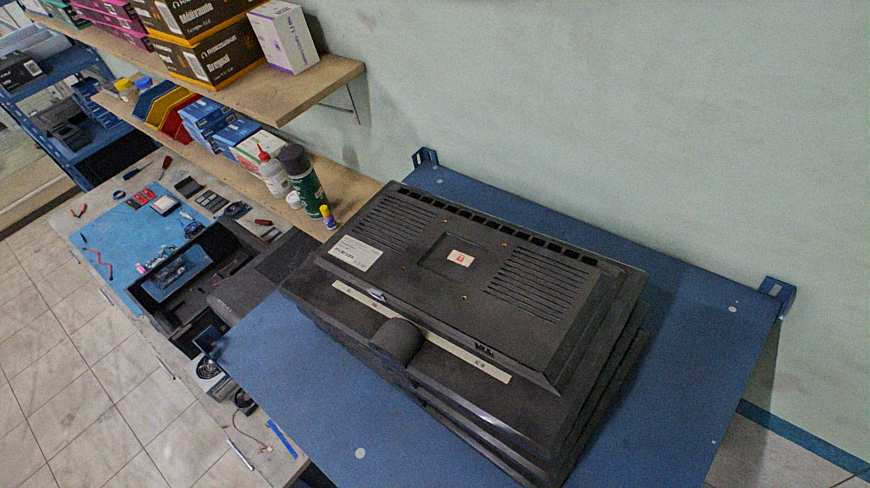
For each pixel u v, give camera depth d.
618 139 0.668
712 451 0.547
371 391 0.673
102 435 2.470
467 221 0.652
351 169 1.309
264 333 0.776
